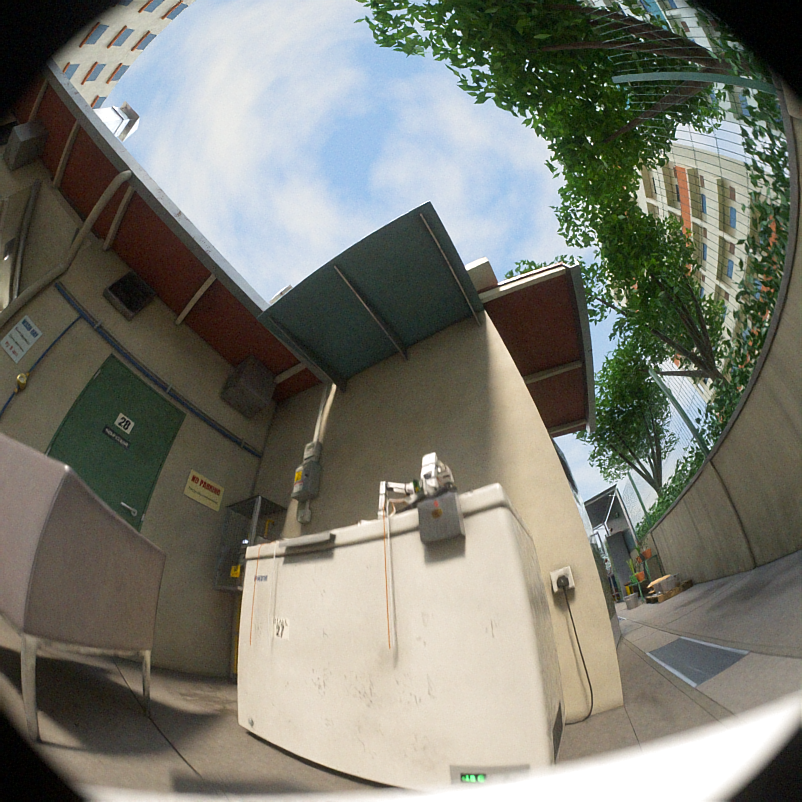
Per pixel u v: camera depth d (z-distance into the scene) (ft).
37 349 2.717
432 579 2.113
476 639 1.649
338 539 2.815
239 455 8.171
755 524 3.304
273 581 2.911
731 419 4.181
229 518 6.490
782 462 2.376
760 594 1.657
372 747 1.291
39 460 0.971
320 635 2.217
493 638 1.598
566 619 2.747
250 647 2.441
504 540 2.021
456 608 1.872
